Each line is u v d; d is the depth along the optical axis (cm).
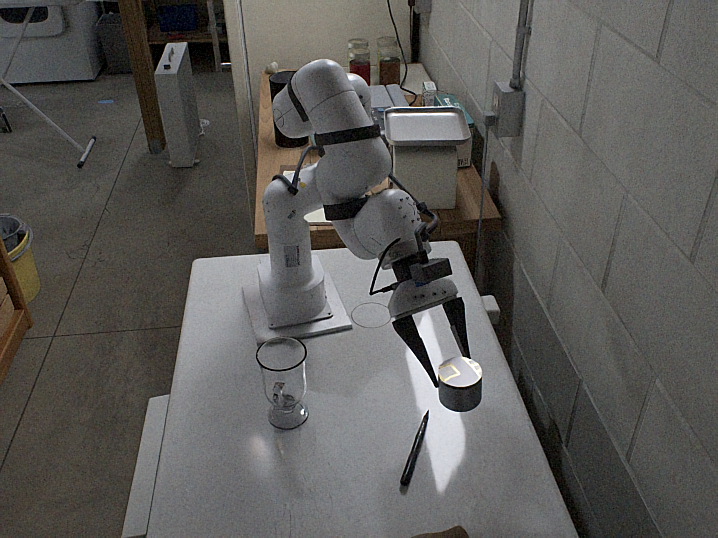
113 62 506.2
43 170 381.5
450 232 166.9
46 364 251.8
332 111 96.6
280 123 106.2
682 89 88.4
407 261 96.2
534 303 152.8
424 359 94.8
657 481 102.5
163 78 349.8
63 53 480.4
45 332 266.7
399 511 99.0
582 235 123.6
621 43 104.0
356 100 98.3
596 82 113.4
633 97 101.4
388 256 96.1
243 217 335.9
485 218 165.7
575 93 122.1
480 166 190.2
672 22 89.4
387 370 123.0
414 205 98.7
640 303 103.8
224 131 420.9
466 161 186.7
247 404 116.8
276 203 119.7
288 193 119.7
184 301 281.4
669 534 100.1
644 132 98.9
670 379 96.7
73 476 210.3
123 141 411.4
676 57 89.1
